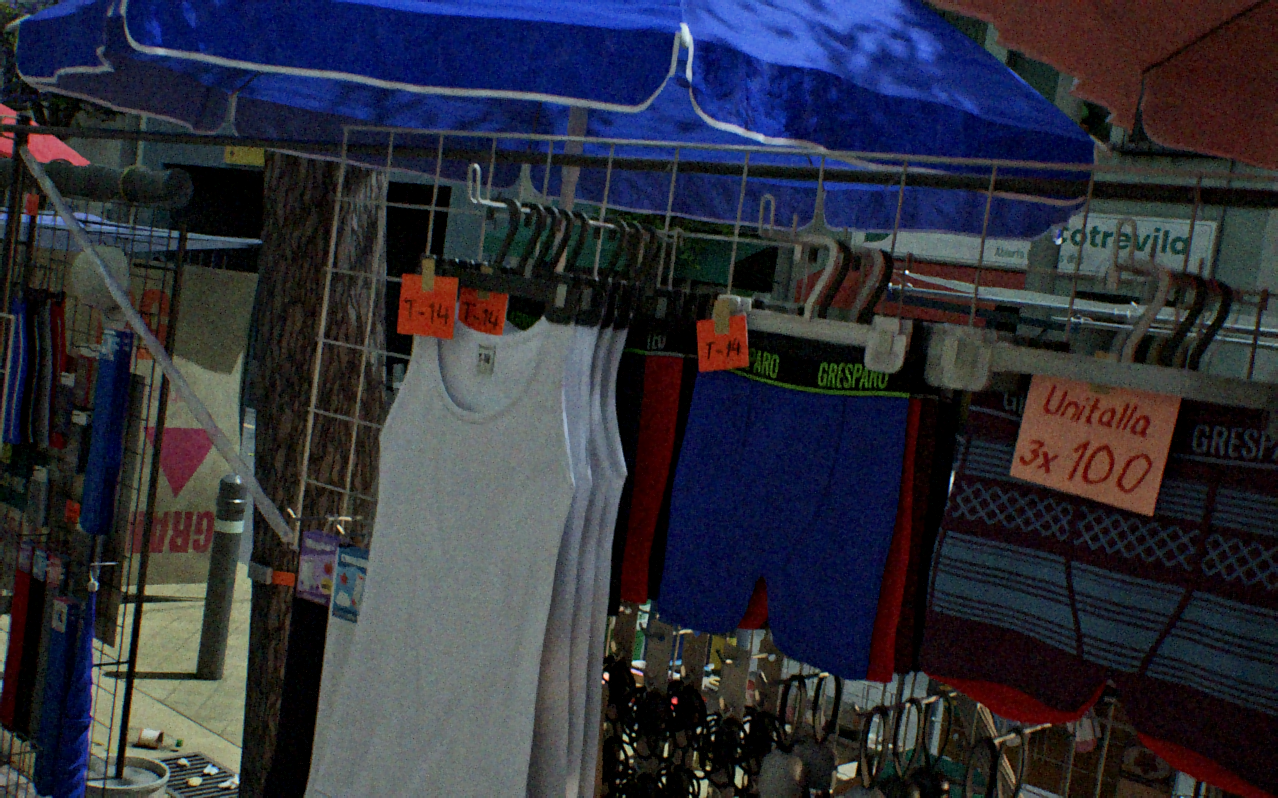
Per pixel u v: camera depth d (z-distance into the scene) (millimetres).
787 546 1383
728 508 1435
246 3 1916
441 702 1500
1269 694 1101
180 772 5304
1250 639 1109
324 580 1926
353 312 3567
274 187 3548
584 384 1450
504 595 1449
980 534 1253
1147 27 1950
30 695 4362
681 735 1605
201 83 3143
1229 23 2130
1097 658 1182
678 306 1543
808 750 1424
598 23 1824
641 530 1561
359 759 1594
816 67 1926
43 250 6914
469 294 1531
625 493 1498
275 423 3547
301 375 3534
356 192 3566
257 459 3602
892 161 2022
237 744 5698
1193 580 1142
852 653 1346
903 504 1345
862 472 1347
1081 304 3510
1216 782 1147
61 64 2334
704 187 3623
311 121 3398
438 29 1877
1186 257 1303
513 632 1445
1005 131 2130
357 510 3595
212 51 1912
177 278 4363
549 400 1427
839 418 1364
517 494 1447
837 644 1356
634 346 1499
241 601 7968
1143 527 1164
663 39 1790
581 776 1487
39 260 6912
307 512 3546
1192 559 1144
